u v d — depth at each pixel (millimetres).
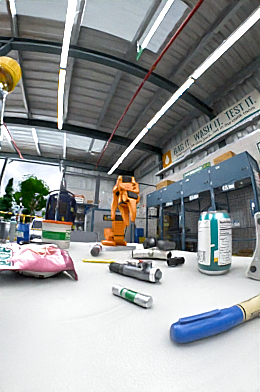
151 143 4847
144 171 5773
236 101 2078
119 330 78
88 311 102
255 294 94
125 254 439
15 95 2347
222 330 56
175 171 4054
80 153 5541
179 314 96
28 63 1665
